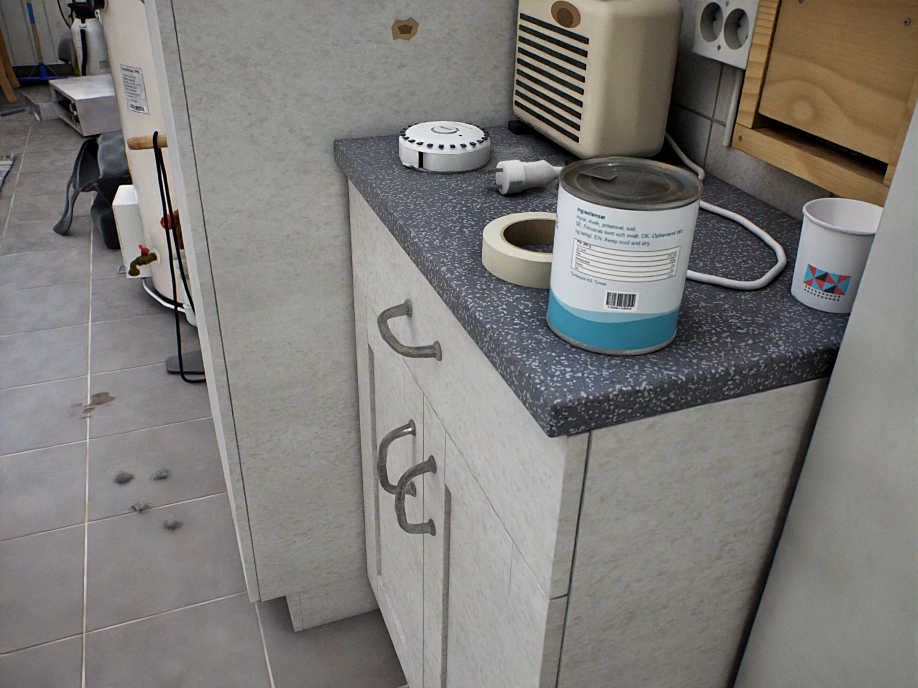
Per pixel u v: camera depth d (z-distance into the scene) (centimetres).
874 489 59.1
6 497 174.2
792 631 70.4
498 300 66.0
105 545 162.8
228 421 118.8
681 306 65.9
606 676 72.4
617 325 57.6
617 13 83.9
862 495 60.3
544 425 55.0
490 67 106.5
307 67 98.0
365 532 138.7
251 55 95.0
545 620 65.5
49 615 147.5
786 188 84.7
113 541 163.8
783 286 69.6
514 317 63.6
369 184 89.6
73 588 153.1
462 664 95.5
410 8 99.0
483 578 82.0
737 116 82.6
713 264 73.1
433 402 85.7
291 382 119.2
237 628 146.1
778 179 85.6
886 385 56.4
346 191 107.6
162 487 178.2
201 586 154.3
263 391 118.2
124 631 144.9
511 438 65.8
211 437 194.0
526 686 72.6
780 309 65.9
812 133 74.2
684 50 96.6
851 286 64.0
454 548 90.4
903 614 58.7
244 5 92.1
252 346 113.9
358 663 140.3
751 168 89.1
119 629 145.3
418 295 84.3
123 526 167.6
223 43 93.2
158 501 174.3
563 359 58.3
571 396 54.3
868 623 62.0
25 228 299.2
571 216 55.9
